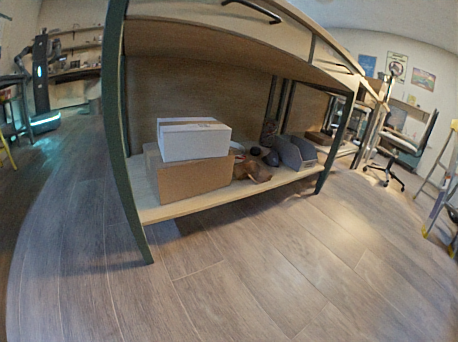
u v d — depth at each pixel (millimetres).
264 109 1062
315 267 505
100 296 310
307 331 302
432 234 600
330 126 3002
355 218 763
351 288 412
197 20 208
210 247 556
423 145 810
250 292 421
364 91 918
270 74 939
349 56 444
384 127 2078
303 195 913
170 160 443
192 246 548
